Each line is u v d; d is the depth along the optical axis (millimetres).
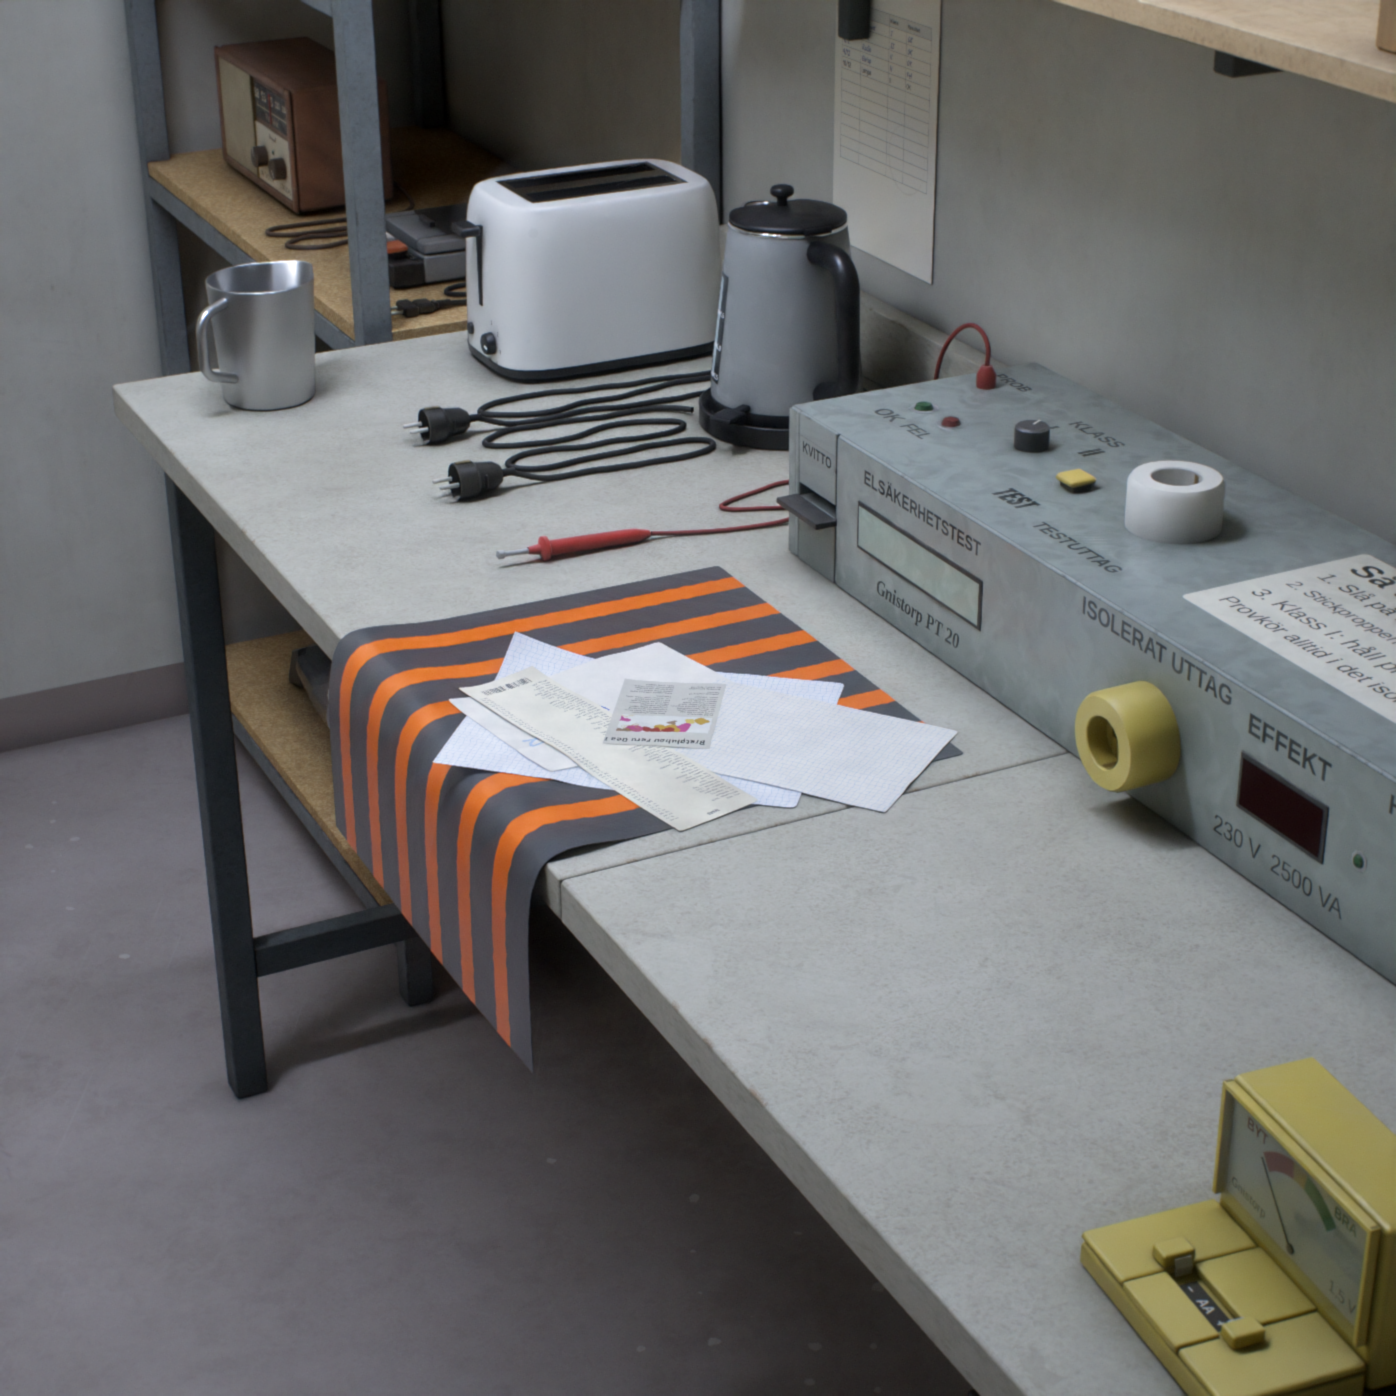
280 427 2629
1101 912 1739
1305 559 1932
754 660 2107
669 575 2269
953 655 2083
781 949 1700
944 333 2633
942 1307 1375
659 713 2015
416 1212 2906
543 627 2170
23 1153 3014
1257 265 2162
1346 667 1759
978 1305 1371
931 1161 1487
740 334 2539
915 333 2639
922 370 2641
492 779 1911
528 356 2728
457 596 2233
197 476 2504
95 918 3500
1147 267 2303
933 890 1768
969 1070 1570
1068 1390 1310
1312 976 1664
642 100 3188
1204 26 1732
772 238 2492
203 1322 2737
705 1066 1611
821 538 2254
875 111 2676
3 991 3335
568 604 2213
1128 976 1666
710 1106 3088
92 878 3599
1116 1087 1553
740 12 2907
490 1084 3134
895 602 2154
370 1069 3165
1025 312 2499
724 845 1828
